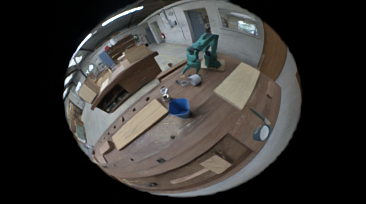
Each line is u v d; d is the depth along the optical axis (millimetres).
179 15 1405
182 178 153
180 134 288
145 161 219
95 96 1056
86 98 780
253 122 238
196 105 350
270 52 275
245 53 1448
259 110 256
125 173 124
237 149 225
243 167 111
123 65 1416
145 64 1446
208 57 364
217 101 339
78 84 3309
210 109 325
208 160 192
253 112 263
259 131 168
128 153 245
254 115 253
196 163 230
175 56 2438
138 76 1521
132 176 120
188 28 1945
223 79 403
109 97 1436
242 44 1279
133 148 266
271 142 115
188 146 252
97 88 1093
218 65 433
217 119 293
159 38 4059
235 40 1333
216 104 332
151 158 231
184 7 868
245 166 117
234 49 1630
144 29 3825
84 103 2886
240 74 379
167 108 369
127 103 1637
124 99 1654
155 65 1622
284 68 205
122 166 171
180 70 515
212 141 245
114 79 1112
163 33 2996
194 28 1995
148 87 1777
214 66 443
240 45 1358
